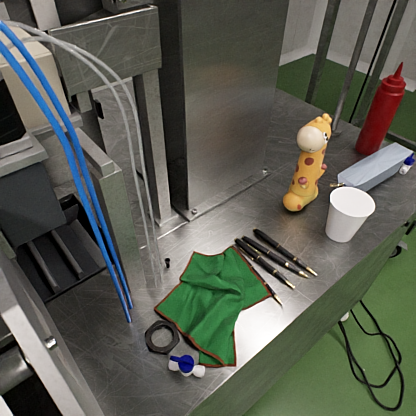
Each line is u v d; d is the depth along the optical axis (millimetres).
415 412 1032
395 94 710
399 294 1314
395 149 721
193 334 491
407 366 1126
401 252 1455
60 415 433
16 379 235
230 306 534
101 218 387
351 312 1185
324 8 2737
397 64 2512
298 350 888
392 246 911
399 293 1317
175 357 451
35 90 254
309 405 1044
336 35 2771
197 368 460
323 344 1176
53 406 440
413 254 1448
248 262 588
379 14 2457
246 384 689
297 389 1076
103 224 394
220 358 472
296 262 596
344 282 747
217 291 551
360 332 1207
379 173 669
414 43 2367
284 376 1103
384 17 2440
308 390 1074
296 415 1025
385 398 1059
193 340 490
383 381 1093
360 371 1115
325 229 651
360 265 755
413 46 2380
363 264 774
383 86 716
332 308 852
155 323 513
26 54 257
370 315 1246
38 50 377
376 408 1039
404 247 1357
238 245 623
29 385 458
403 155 707
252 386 748
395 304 1284
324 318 861
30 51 375
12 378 233
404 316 1250
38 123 404
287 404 1046
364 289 1055
